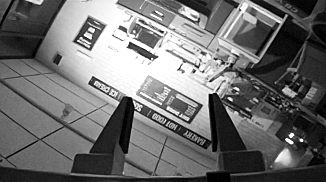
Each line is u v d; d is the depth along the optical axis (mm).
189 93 4518
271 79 3643
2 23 3233
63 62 4698
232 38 3615
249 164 89
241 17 3546
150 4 3667
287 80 3614
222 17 3580
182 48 3887
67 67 4705
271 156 4530
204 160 4390
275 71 3616
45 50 4704
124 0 3698
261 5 3075
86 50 4608
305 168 70
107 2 4417
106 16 4463
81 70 4682
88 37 4551
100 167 95
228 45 3141
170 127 4644
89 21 4500
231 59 3215
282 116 4178
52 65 4730
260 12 2940
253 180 71
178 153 4106
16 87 3168
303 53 1598
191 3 1656
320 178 66
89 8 4472
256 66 3640
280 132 4222
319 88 2189
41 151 2250
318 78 1581
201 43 3681
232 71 3761
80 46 4592
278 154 4485
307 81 2053
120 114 122
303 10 281
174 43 3893
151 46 4030
